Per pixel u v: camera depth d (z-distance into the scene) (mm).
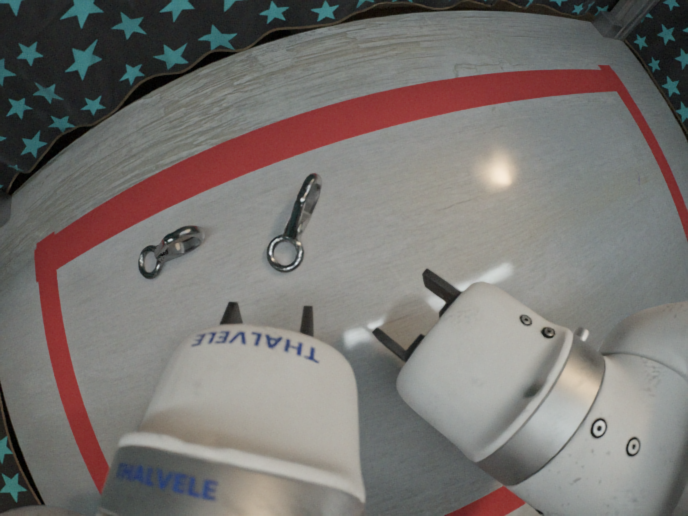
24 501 147
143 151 240
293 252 224
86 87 197
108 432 194
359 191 233
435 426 125
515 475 90
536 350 110
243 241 225
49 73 154
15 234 226
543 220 231
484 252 225
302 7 237
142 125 245
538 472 83
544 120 250
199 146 240
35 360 202
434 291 167
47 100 186
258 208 230
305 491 53
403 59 258
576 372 90
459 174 236
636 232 231
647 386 77
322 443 74
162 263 215
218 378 82
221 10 203
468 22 274
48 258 221
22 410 189
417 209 231
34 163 237
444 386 119
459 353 120
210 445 63
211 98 249
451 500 190
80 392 199
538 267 224
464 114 247
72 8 125
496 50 266
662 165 250
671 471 51
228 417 71
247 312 216
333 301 218
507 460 92
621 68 280
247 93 249
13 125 177
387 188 233
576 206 234
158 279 220
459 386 116
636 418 71
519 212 232
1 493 126
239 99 248
